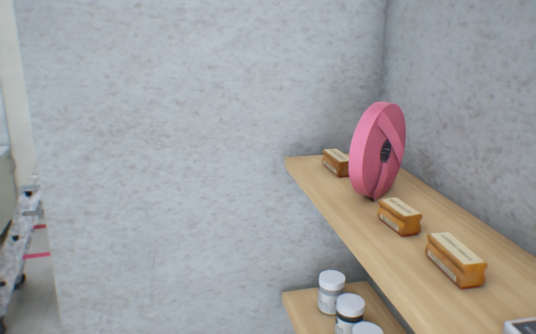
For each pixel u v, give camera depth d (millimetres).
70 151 685
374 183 580
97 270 751
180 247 775
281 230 814
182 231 768
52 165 684
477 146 545
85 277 749
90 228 727
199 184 750
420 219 499
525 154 474
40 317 2536
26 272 2951
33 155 3543
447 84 595
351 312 692
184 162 733
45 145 673
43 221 3635
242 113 733
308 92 750
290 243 827
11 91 3372
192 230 772
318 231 834
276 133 757
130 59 667
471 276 405
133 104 687
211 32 684
